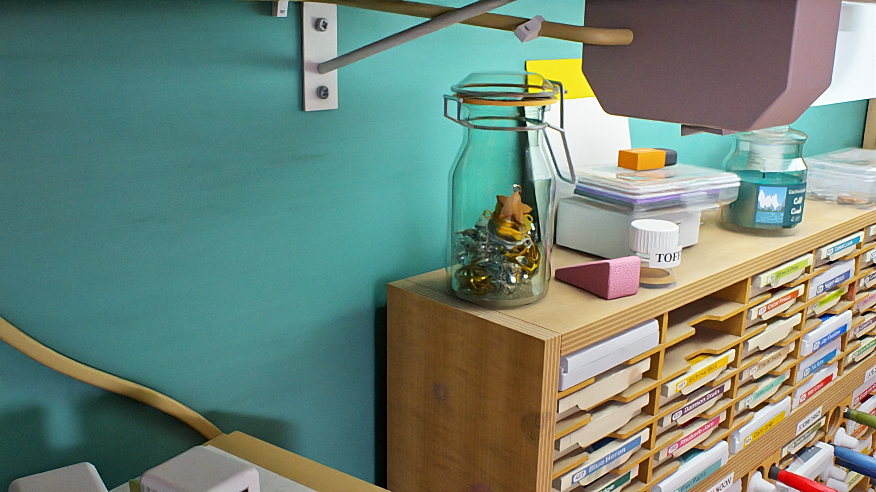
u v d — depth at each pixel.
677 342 0.572
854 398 0.798
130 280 0.410
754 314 0.589
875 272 0.762
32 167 0.367
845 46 0.355
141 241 0.410
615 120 0.644
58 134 0.371
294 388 0.496
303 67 0.451
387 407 0.523
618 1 0.358
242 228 0.448
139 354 0.421
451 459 0.487
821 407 0.726
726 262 0.555
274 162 0.454
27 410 0.387
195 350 0.444
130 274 0.409
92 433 0.412
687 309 0.566
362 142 0.493
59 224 0.380
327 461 0.526
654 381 0.511
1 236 0.363
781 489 0.688
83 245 0.390
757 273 0.576
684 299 0.510
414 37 0.400
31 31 0.354
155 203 0.411
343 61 0.439
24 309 0.377
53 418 0.397
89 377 0.397
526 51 0.575
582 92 0.618
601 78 0.372
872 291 0.780
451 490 0.492
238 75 0.428
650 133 0.703
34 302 0.379
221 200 0.436
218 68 0.419
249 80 0.433
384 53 0.490
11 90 0.354
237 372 0.465
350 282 0.509
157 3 0.390
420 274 0.519
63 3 0.361
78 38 0.369
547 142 0.485
